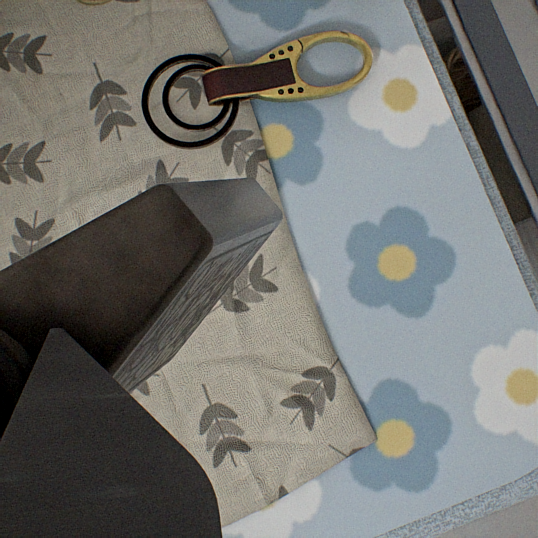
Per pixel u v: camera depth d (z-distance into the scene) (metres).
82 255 0.144
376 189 0.392
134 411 0.106
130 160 0.391
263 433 0.377
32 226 0.386
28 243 0.385
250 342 0.381
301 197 0.391
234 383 0.379
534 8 0.427
